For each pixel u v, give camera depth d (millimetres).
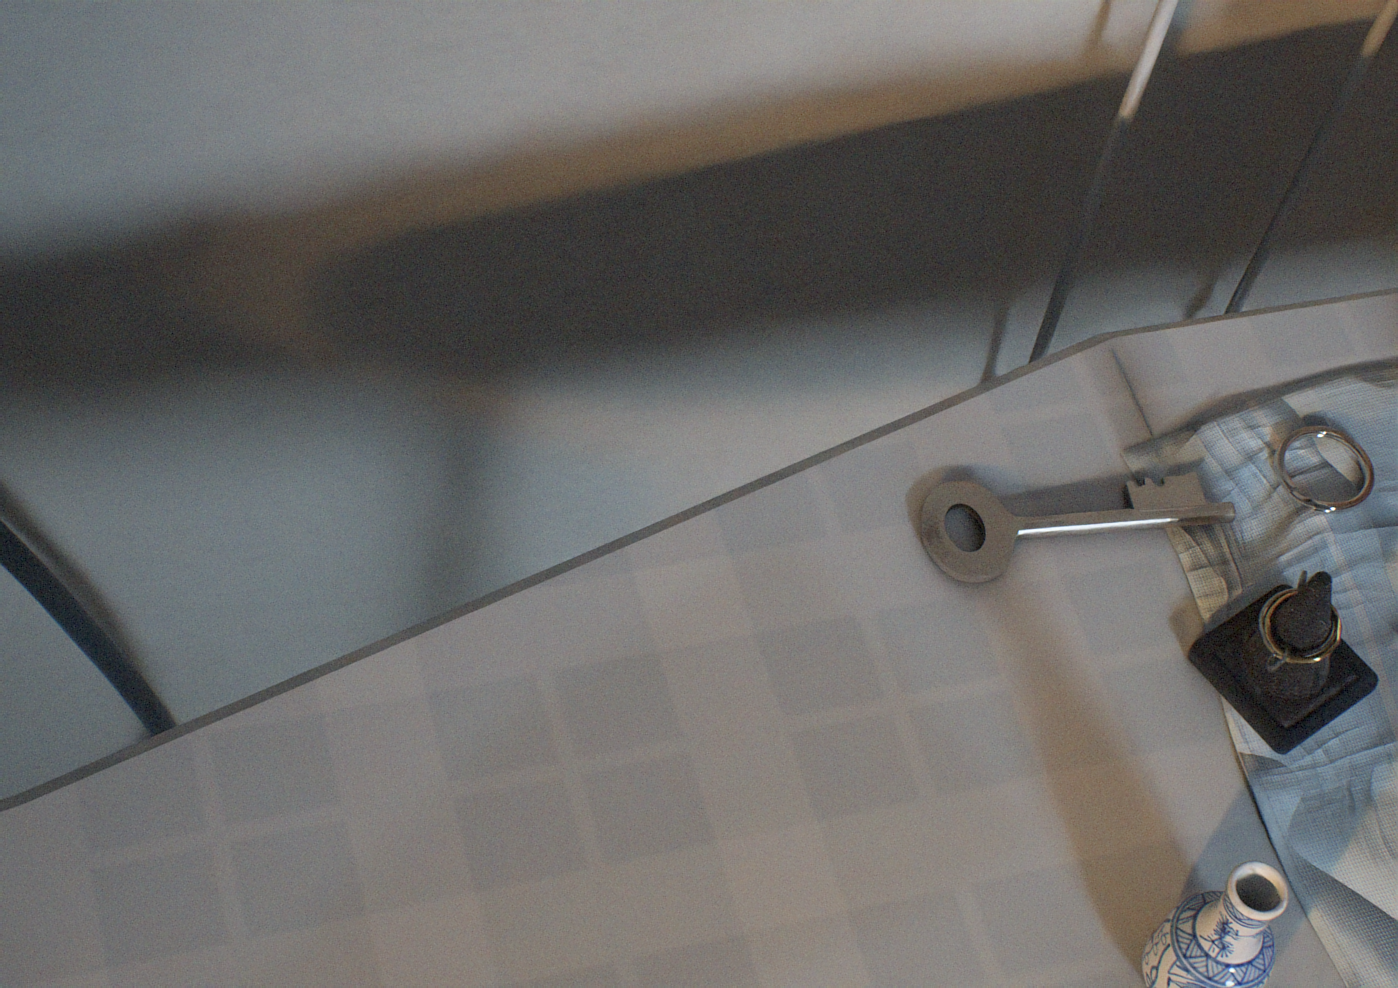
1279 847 657
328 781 631
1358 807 668
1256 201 1026
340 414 968
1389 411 745
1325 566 710
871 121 908
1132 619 692
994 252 1003
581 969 612
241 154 827
